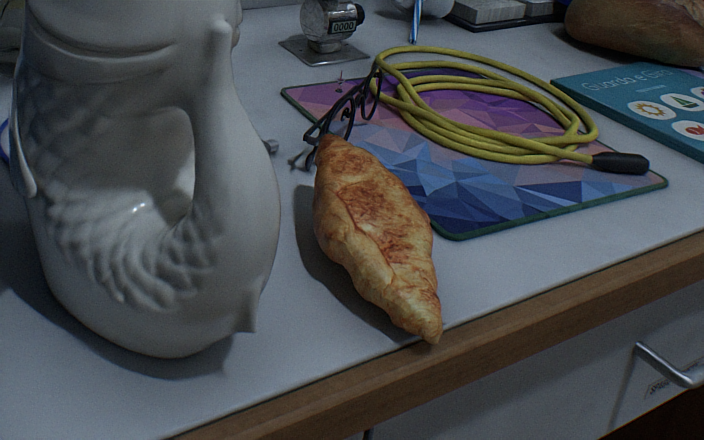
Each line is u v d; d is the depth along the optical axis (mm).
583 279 400
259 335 343
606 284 397
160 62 279
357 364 333
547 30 819
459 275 396
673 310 484
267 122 553
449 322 360
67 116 303
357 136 535
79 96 296
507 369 404
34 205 328
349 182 397
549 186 486
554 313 376
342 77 647
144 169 324
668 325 488
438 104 599
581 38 768
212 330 299
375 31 772
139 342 315
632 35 711
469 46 749
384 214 379
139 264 300
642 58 753
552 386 437
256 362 327
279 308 361
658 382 512
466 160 512
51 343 329
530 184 487
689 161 542
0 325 337
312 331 348
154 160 327
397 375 327
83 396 303
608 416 491
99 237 311
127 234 310
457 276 395
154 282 296
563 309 379
